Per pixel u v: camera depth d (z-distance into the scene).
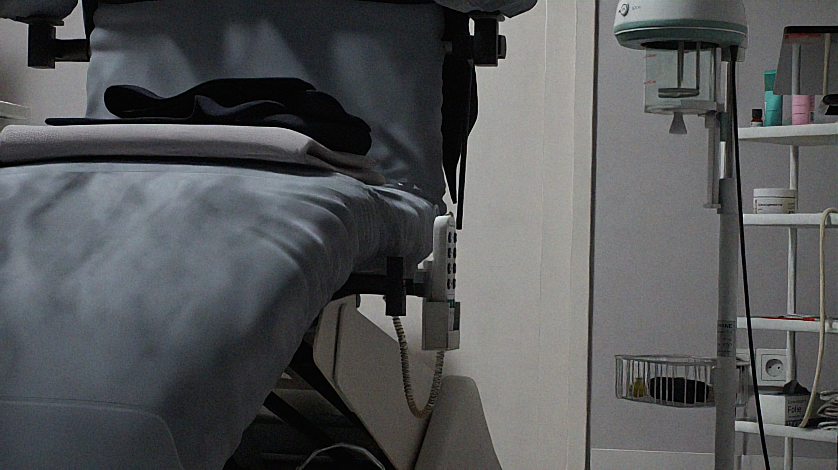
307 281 2.149
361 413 2.486
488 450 2.933
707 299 3.968
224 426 2.002
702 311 3.970
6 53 4.285
